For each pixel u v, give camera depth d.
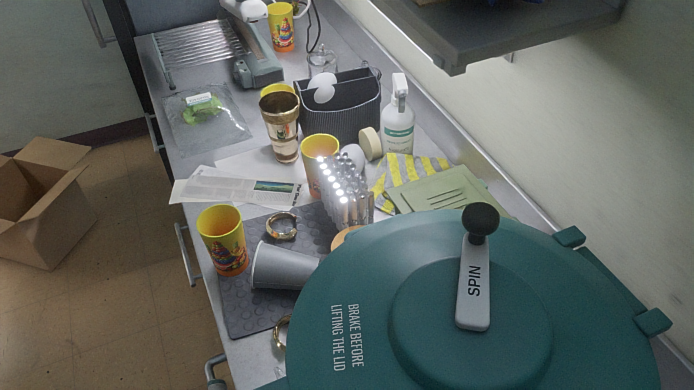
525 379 0.461
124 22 1.689
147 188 2.513
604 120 0.776
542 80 0.876
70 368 1.866
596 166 0.821
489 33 0.649
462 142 1.160
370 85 1.235
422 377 0.473
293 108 1.199
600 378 0.487
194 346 1.913
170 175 2.142
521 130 0.971
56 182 2.262
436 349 0.480
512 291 0.522
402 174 1.152
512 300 0.514
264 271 0.934
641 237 0.779
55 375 1.849
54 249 2.164
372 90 1.247
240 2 1.377
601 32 0.732
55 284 2.129
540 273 0.572
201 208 1.150
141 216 2.384
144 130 2.801
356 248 0.613
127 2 1.655
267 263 0.936
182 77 1.528
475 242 0.545
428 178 0.932
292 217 1.103
